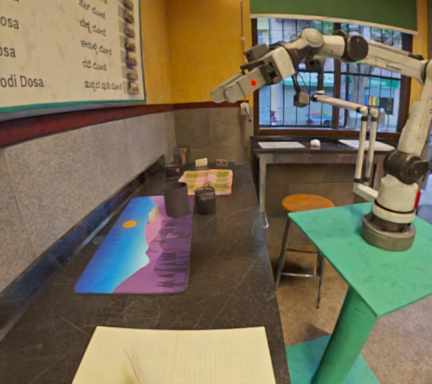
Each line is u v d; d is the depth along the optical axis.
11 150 0.395
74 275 0.493
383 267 0.477
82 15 0.559
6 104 0.360
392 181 0.518
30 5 0.366
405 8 1.281
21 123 0.413
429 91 0.428
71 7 0.503
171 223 0.725
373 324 0.647
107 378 0.275
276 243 2.103
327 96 0.836
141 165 1.131
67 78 0.543
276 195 1.934
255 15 1.420
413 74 0.443
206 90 1.668
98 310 0.400
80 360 0.297
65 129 0.568
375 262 0.498
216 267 0.527
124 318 0.387
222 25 1.486
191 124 1.762
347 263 0.508
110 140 0.827
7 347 0.290
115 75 0.809
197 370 0.297
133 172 1.037
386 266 0.479
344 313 0.698
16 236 0.406
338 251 0.555
